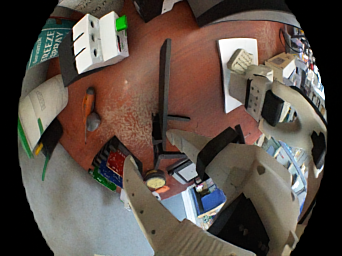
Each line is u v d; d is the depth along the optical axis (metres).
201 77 0.158
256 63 0.136
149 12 0.066
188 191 1.574
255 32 0.093
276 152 1.030
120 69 0.123
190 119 0.206
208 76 0.159
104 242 0.145
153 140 0.119
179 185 0.380
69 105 0.114
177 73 0.148
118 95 0.146
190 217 1.196
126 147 0.213
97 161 0.188
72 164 0.183
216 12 0.051
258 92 0.076
